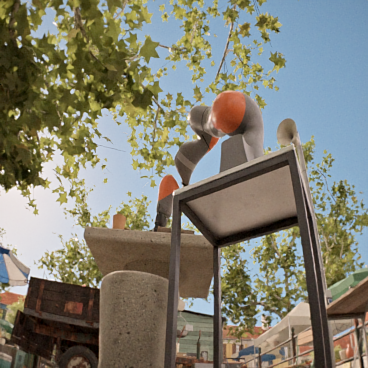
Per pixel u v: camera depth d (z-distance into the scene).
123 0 2.282
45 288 3.483
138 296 0.893
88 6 2.386
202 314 9.562
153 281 0.924
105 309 0.913
